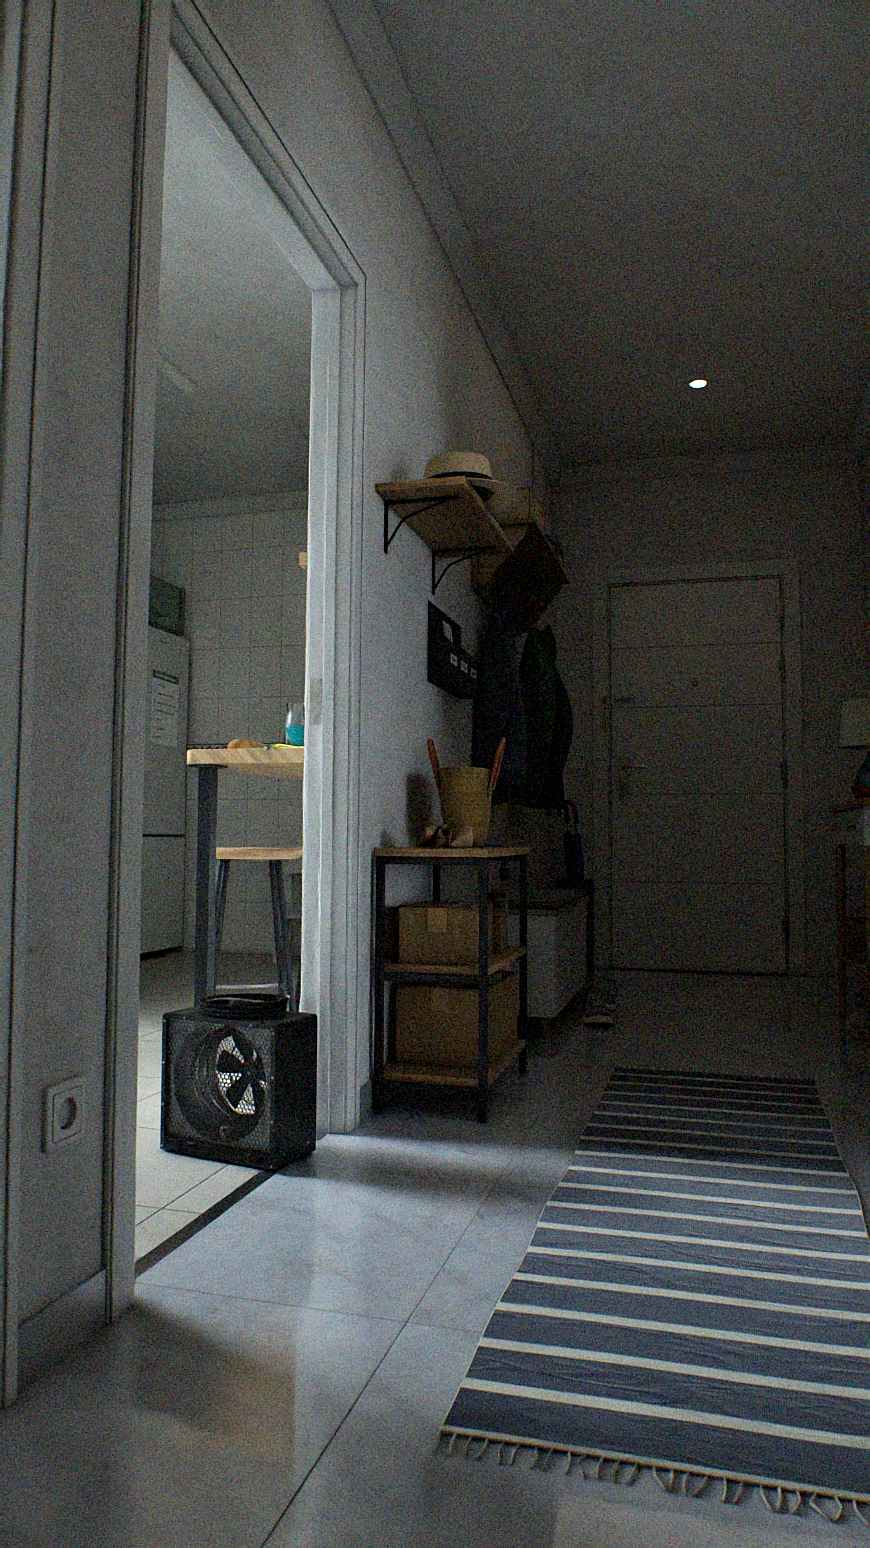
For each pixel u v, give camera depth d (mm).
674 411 4773
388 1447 1126
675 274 3595
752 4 2390
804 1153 2188
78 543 1387
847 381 4424
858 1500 1023
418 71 2630
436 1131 2370
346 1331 1398
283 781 5910
